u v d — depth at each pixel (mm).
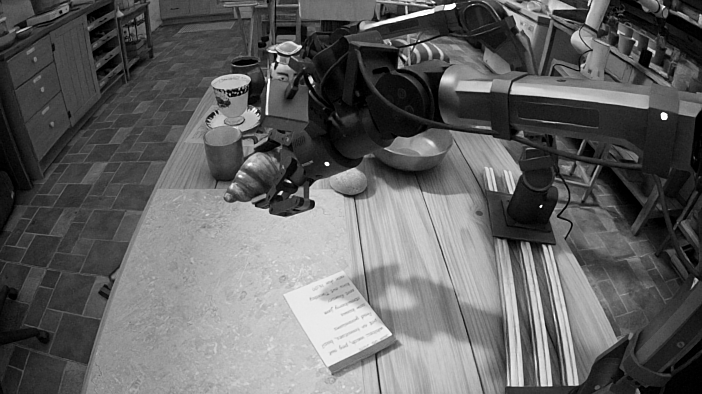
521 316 537
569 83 220
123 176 1953
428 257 637
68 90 2091
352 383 446
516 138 254
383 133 336
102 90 2669
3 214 1475
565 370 433
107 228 1615
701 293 167
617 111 187
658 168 176
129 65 3107
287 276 586
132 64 3152
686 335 179
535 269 618
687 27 1605
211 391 415
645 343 219
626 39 1764
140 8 3079
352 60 332
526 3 3273
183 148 861
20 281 1248
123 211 1724
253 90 997
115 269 1357
